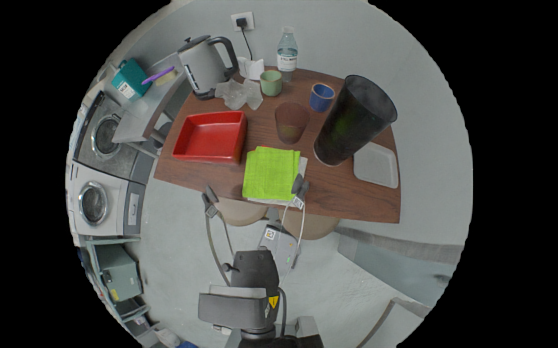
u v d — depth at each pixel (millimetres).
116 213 675
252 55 374
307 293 838
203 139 336
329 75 381
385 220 264
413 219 212
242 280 120
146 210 1069
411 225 214
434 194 141
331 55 301
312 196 293
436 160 134
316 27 198
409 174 254
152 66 299
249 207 571
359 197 284
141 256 953
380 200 277
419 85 120
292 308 810
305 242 939
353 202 283
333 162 278
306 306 805
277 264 771
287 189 282
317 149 288
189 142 338
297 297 835
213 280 901
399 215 261
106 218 521
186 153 331
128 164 824
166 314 759
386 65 213
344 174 298
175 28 144
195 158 285
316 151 298
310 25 196
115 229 632
